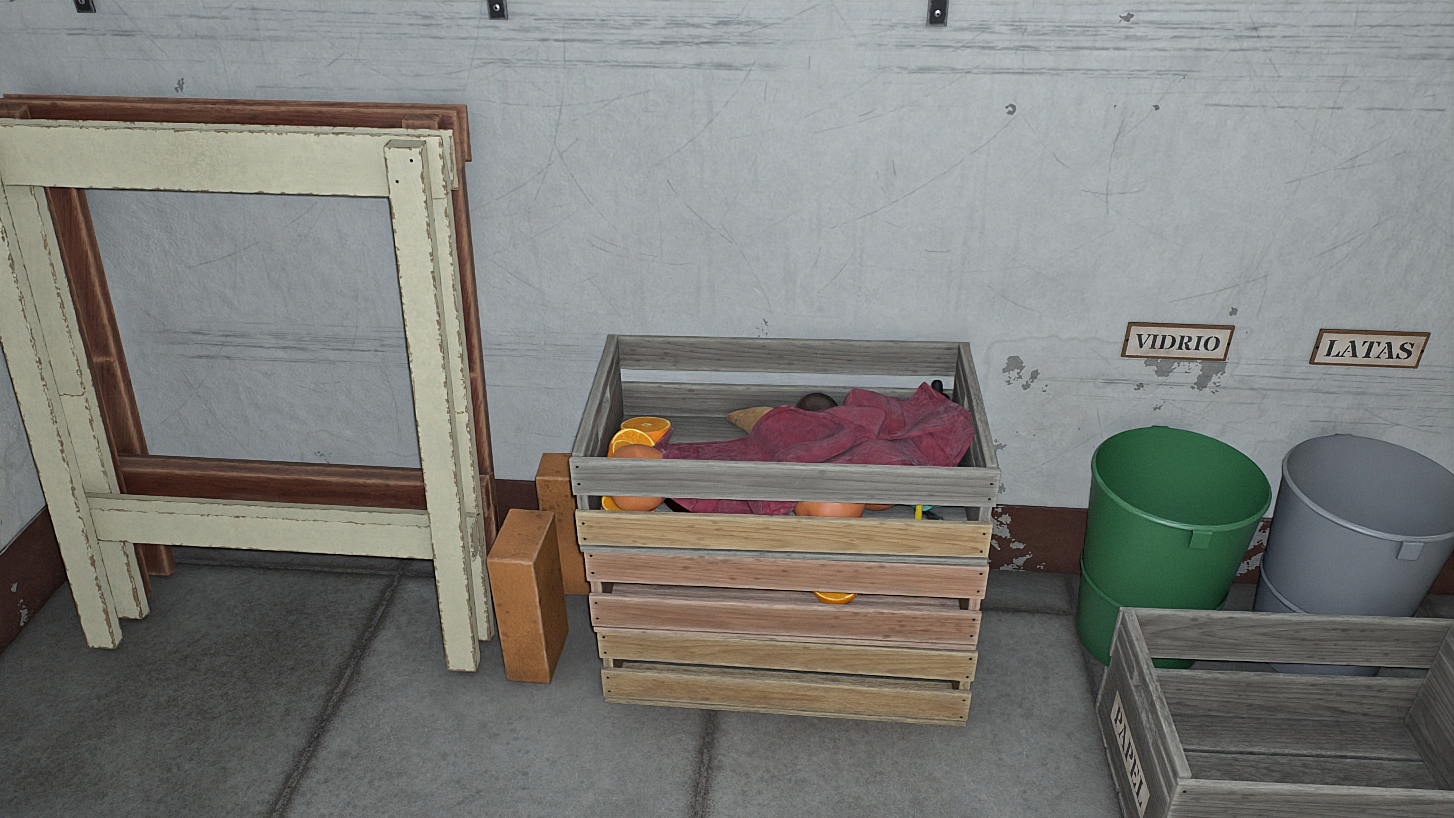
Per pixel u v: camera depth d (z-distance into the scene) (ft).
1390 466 5.209
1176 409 5.331
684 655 4.998
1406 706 4.974
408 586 5.911
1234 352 5.132
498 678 5.359
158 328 5.632
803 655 4.926
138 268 5.443
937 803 4.741
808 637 4.850
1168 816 4.131
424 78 4.768
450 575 5.110
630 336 5.189
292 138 4.407
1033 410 5.411
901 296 5.133
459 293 4.826
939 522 4.441
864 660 4.907
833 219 4.951
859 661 4.914
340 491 5.446
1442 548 4.676
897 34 4.478
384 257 5.277
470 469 5.132
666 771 4.893
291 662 5.461
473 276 5.112
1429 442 5.301
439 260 4.724
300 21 4.681
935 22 4.412
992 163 4.739
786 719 5.130
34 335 4.819
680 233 5.061
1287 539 5.019
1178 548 4.773
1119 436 5.269
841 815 4.696
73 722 5.162
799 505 4.580
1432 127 4.486
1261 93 4.474
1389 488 5.247
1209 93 4.493
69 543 5.241
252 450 6.024
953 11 4.409
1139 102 4.539
